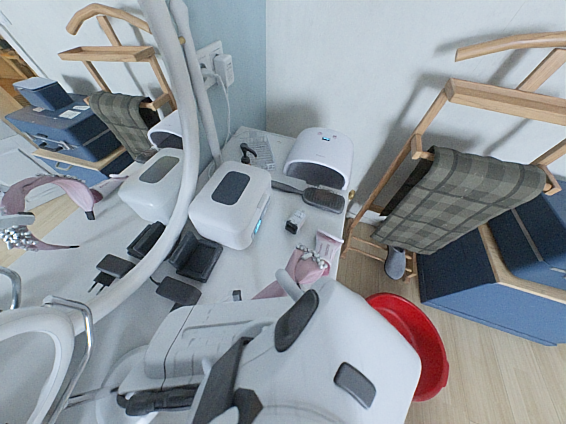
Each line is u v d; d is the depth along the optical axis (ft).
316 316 0.292
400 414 0.291
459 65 2.099
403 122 2.699
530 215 2.329
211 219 1.178
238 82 2.141
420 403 2.763
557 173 2.572
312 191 1.724
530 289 2.312
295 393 0.261
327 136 1.865
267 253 1.410
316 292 0.344
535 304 2.510
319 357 0.278
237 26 1.838
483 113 2.344
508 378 2.973
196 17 1.362
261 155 2.041
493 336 3.298
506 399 2.829
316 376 0.271
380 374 0.293
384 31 2.085
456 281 2.976
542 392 2.893
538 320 2.773
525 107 1.611
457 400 2.799
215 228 1.202
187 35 1.012
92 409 0.910
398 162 2.658
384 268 3.588
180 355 0.459
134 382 0.443
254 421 0.235
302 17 2.210
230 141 2.184
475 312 3.195
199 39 1.444
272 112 3.216
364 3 1.979
